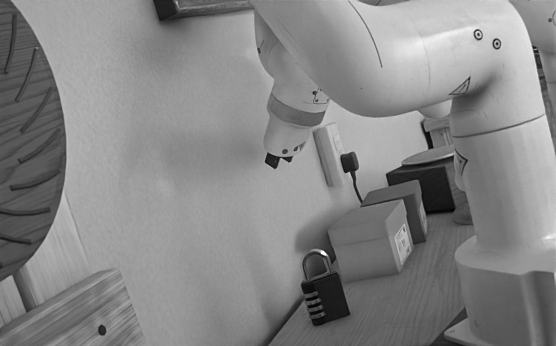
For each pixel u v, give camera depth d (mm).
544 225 445
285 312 881
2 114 389
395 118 1949
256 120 944
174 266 654
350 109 434
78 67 575
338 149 1182
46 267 419
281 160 999
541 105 447
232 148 847
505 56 431
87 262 462
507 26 432
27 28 409
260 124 954
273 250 893
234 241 792
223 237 768
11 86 398
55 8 557
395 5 428
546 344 419
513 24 436
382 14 412
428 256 920
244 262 803
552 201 447
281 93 783
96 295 426
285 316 878
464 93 448
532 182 441
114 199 586
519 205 444
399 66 402
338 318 778
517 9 588
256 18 775
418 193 1035
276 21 471
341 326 750
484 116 442
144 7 712
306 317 819
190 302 665
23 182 390
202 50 829
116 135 611
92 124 578
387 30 403
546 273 402
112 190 586
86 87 581
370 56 401
